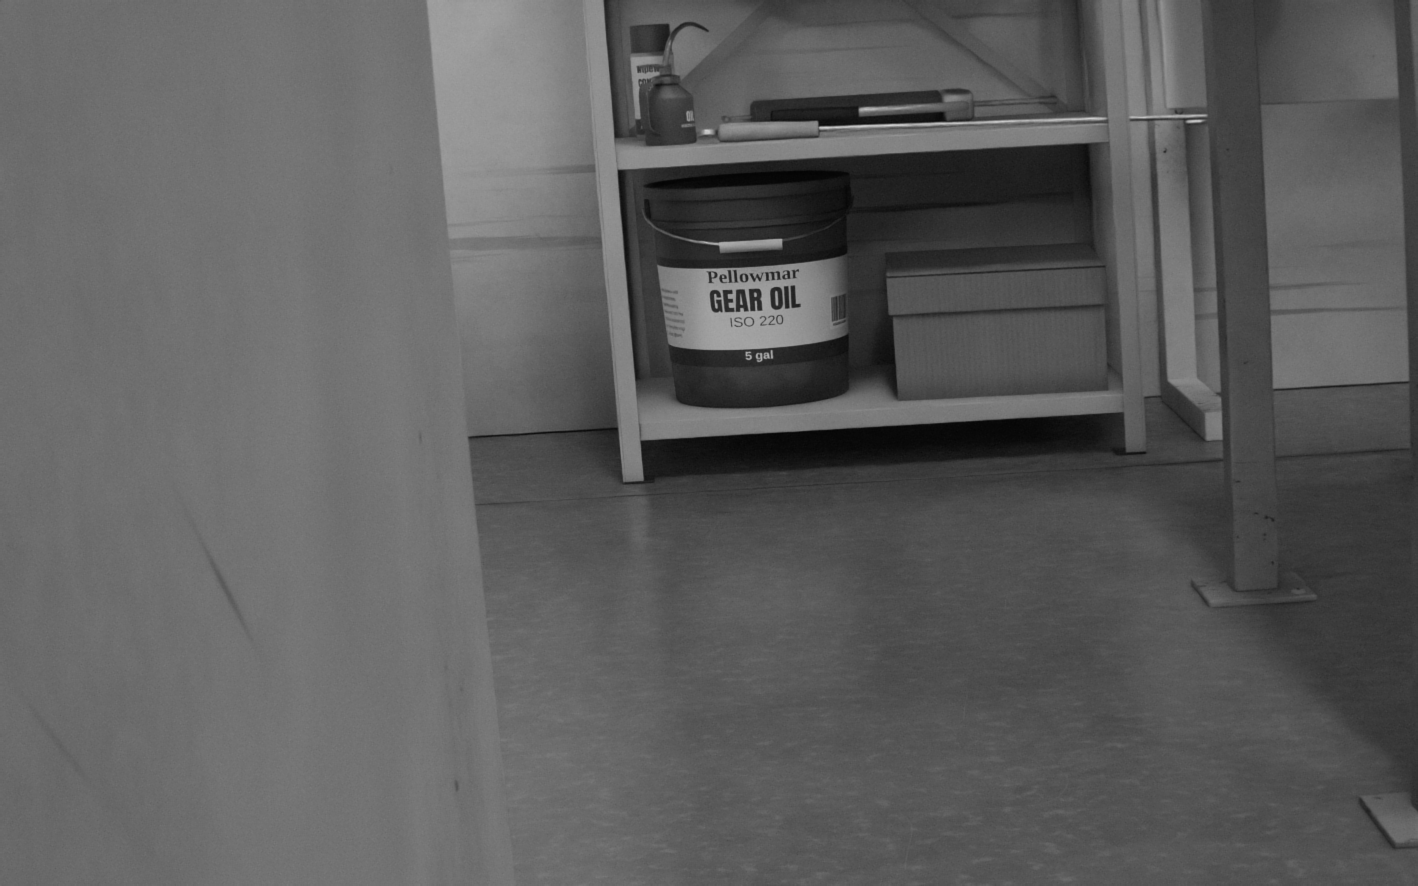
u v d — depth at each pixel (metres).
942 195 4.071
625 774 2.245
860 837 2.030
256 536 0.393
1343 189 4.056
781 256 3.658
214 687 0.355
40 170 0.285
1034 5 4.004
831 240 3.707
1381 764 2.113
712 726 2.381
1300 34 2.711
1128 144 3.543
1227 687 2.390
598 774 2.250
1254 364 2.683
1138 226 4.075
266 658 0.393
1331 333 4.106
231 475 0.378
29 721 0.265
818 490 3.520
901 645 2.638
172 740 0.328
